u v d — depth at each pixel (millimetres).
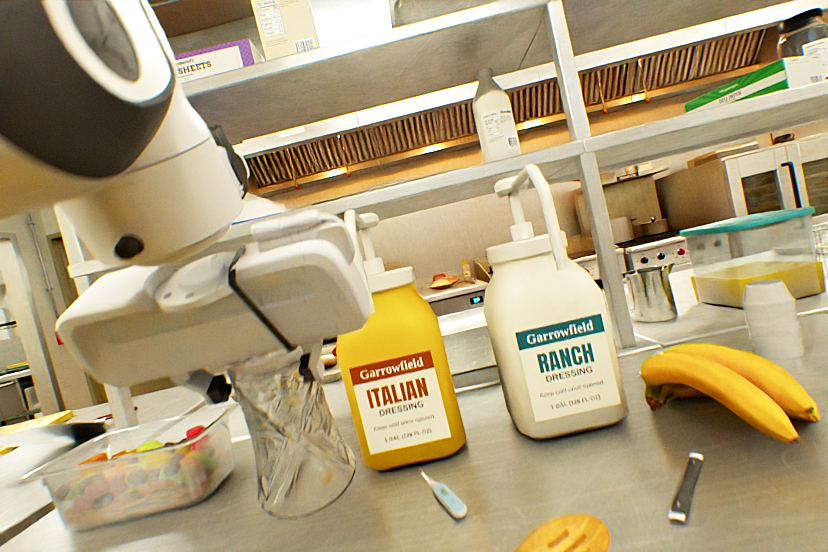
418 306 566
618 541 353
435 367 546
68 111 121
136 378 297
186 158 217
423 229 3705
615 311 827
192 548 492
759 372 439
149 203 210
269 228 261
